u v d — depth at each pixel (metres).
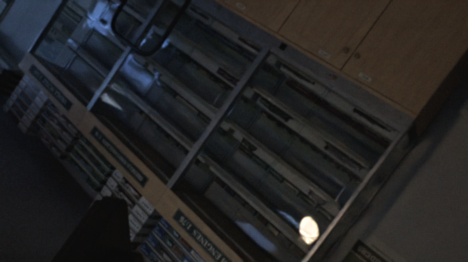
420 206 2.313
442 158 2.318
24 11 4.224
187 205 2.466
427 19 2.096
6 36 4.261
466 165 2.261
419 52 2.078
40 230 2.482
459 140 2.302
